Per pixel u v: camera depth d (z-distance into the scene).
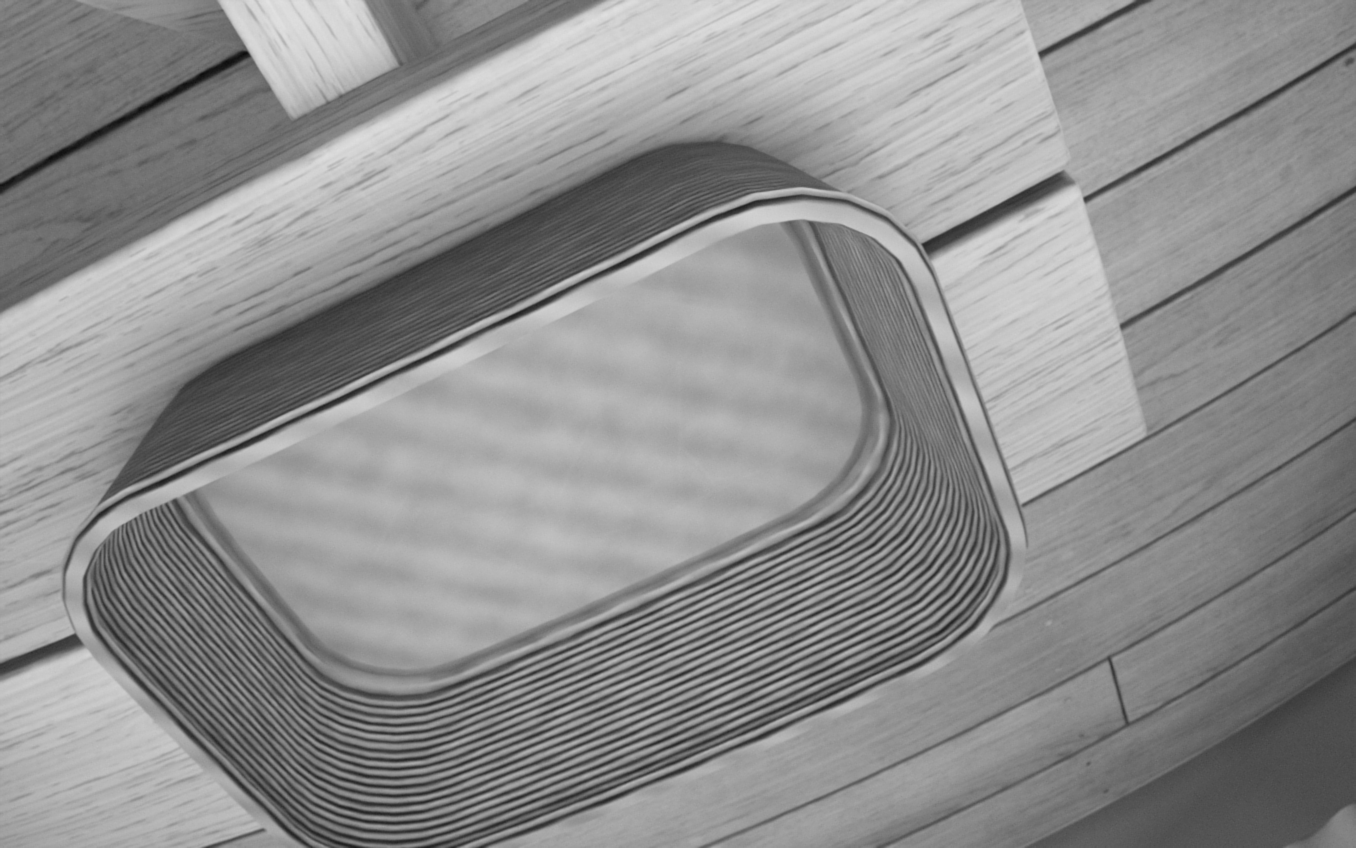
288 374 0.387
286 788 0.434
